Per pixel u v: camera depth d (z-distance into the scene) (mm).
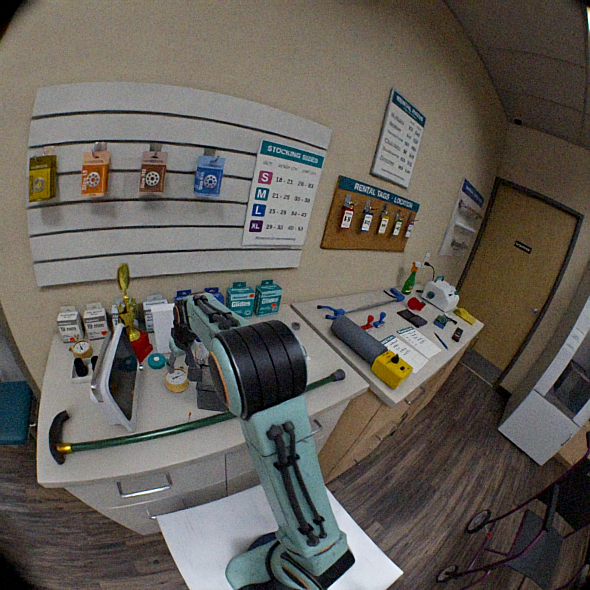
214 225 703
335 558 161
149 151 434
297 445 165
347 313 1106
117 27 229
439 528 854
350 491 1100
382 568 310
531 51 549
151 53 336
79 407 369
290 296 1050
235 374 150
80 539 371
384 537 833
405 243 1364
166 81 408
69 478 225
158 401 484
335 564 165
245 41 442
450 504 1002
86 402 390
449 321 1297
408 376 750
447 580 474
